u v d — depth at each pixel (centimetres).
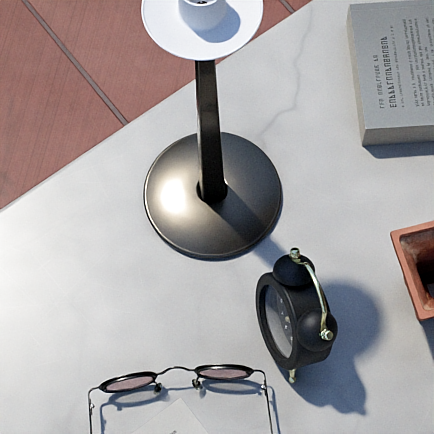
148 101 172.3
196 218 81.8
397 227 82.5
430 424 77.0
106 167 84.6
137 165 84.7
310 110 86.2
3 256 82.1
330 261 81.6
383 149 84.9
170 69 174.4
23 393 78.2
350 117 85.9
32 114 171.8
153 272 81.4
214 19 58.7
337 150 84.9
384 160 84.5
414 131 83.3
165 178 83.2
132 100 172.5
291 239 82.2
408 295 80.5
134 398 78.0
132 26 177.4
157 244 82.2
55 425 77.3
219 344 79.3
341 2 89.8
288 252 81.9
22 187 167.2
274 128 85.7
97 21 177.8
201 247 81.4
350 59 87.8
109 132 170.4
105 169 84.6
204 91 67.1
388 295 80.5
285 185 83.9
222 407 77.6
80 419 77.5
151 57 175.2
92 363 79.0
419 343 79.2
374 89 83.5
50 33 177.3
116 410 77.7
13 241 82.5
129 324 80.0
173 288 81.0
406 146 84.9
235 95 86.8
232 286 80.9
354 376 78.3
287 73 87.4
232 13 59.7
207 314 80.2
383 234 82.3
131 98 172.6
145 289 81.0
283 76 87.4
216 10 58.1
